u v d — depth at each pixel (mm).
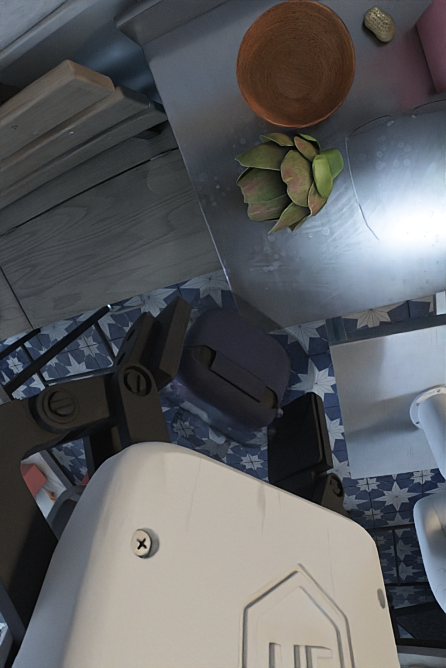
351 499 1820
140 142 784
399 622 2058
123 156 806
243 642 54
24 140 411
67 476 1080
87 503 60
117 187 846
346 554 86
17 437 68
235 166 400
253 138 381
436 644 1168
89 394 85
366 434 767
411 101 328
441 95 319
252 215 353
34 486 964
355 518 1891
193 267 906
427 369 663
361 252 416
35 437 71
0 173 496
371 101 337
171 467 67
